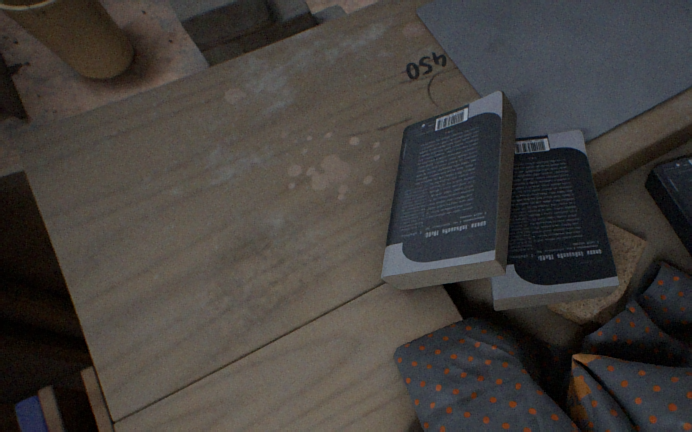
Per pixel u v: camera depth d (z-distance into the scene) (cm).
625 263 39.8
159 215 39.4
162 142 41.9
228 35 107.2
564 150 37.8
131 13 161.6
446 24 46.7
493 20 46.9
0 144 142.9
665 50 45.5
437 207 34.0
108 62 146.3
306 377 34.7
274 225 39.1
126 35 158.3
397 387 34.5
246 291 37.1
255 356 35.2
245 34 108.9
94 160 41.2
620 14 47.2
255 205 39.8
